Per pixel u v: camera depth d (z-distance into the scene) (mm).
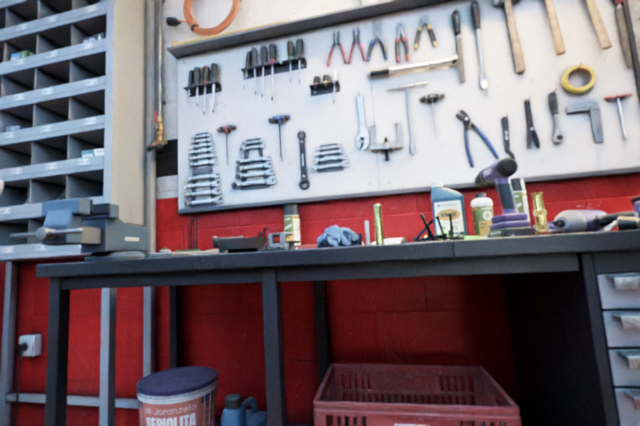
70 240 941
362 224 1556
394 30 1593
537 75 1426
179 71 1856
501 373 1363
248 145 1706
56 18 1738
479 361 1386
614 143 1334
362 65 1612
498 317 1386
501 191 1004
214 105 1781
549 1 1410
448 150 1479
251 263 922
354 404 935
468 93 1485
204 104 1768
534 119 1411
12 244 1776
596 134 1343
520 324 1201
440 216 1307
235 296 1666
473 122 1467
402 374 1229
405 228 1509
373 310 1505
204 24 1876
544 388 1039
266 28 1669
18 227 1811
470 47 1503
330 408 951
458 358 1405
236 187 1685
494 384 1017
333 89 1631
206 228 1742
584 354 792
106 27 1759
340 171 1584
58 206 967
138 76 1832
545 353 1009
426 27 1559
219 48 1805
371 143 1542
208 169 1746
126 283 1050
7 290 1956
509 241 779
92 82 1637
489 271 814
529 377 1157
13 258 1640
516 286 1209
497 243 784
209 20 1871
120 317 1808
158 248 1797
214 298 1691
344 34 1650
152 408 1193
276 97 1701
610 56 1369
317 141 1626
